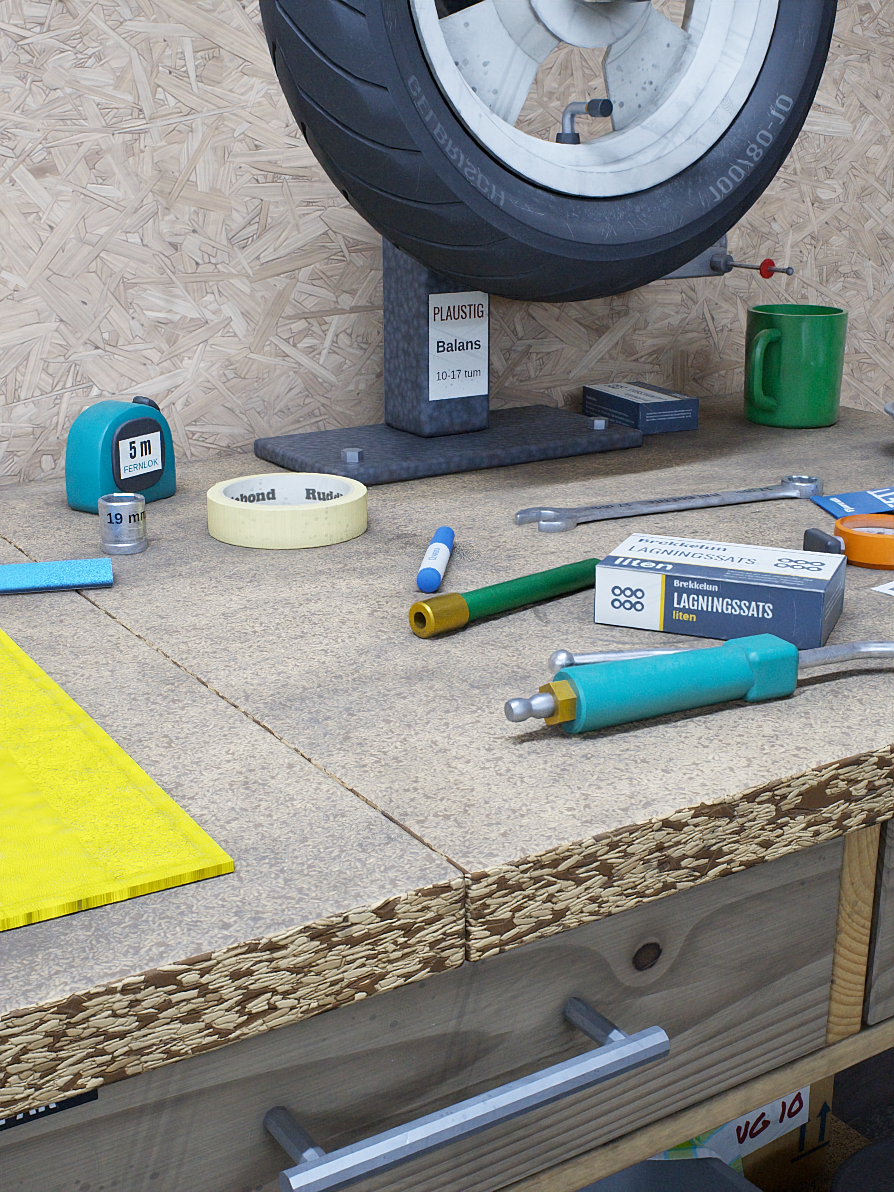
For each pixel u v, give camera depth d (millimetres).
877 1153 1159
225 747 605
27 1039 432
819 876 656
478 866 510
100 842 515
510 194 892
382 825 539
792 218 1371
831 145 1375
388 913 491
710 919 625
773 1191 1314
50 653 711
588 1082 548
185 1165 513
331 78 828
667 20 974
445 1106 571
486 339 1111
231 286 1097
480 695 659
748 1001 652
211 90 1052
